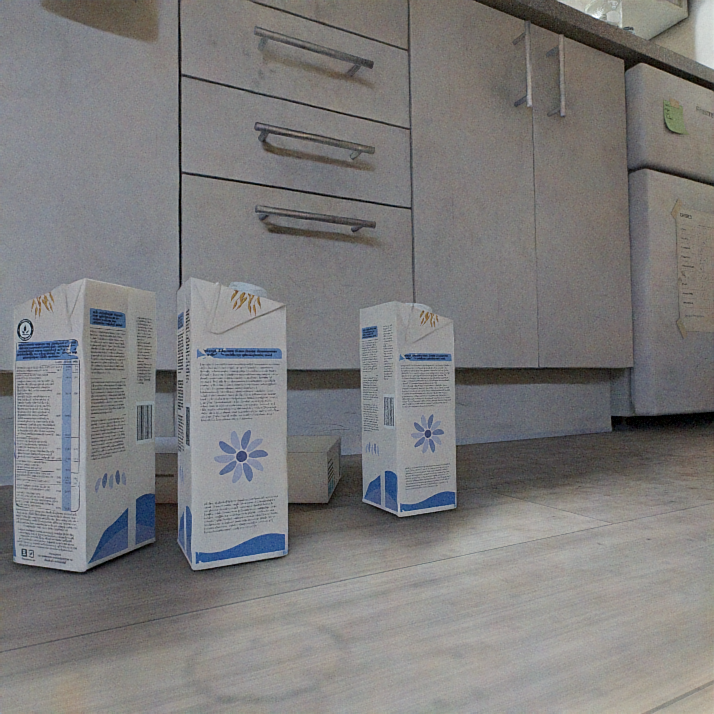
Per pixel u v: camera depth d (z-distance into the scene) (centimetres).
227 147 81.6
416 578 36.7
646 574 36.8
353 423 97.2
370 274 92.4
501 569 38.2
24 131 69.4
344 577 37.1
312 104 88.5
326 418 94.7
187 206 78.6
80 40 72.8
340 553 42.2
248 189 82.9
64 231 71.1
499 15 108.5
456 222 101.5
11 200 68.4
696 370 130.2
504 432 113.7
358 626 29.7
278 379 41.3
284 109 86.2
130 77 75.6
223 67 81.8
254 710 22.3
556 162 114.6
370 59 94.0
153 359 45.2
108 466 40.4
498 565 39.0
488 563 39.4
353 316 90.6
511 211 108.1
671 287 126.7
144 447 43.9
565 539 44.9
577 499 59.2
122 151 74.7
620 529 47.5
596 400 127.2
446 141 101.1
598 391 127.7
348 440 96.6
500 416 113.3
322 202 88.7
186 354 40.3
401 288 95.3
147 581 36.9
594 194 119.8
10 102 68.8
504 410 113.9
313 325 87.2
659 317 124.2
